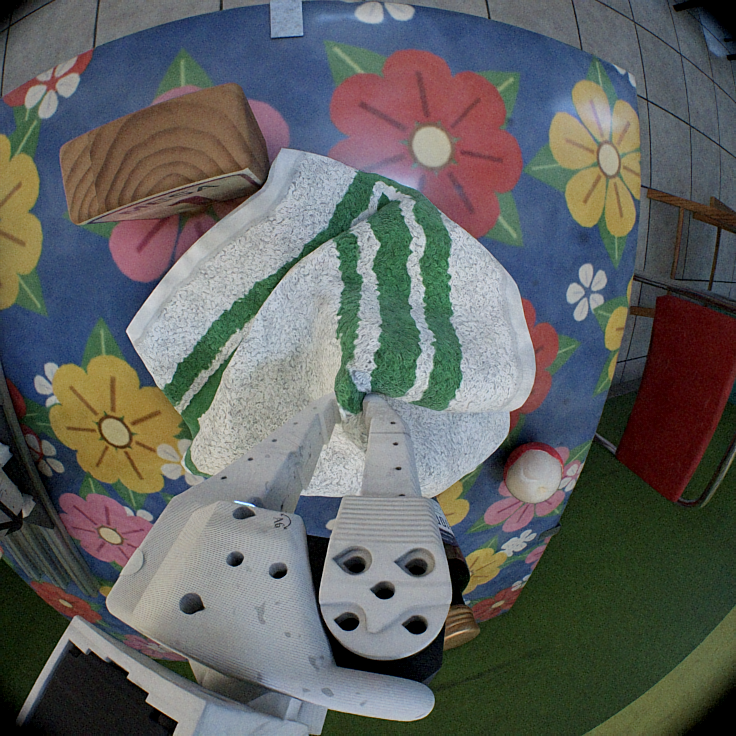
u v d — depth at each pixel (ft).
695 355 1.152
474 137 0.548
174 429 0.702
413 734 1.158
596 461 3.046
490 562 1.211
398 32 0.436
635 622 1.438
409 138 0.536
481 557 1.172
